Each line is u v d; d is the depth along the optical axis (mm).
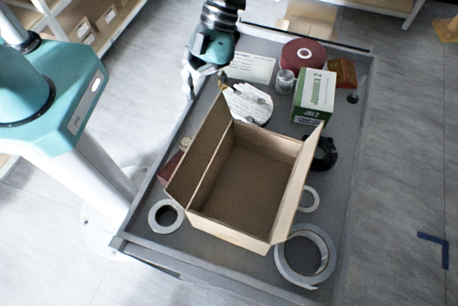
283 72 748
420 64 2003
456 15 2073
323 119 686
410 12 2055
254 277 549
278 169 657
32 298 1262
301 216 609
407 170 1603
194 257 541
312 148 479
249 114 692
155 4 2265
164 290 1286
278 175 650
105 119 1727
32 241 1378
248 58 831
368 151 1657
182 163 459
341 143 699
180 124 687
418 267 1357
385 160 1631
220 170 646
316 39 903
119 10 2003
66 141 659
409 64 2002
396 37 2134
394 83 1914
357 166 642
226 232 514
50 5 1422
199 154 500
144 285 1294
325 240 542
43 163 773
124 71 1917
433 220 1468
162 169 599
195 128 712
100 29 1875
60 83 685
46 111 644
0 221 1421
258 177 646
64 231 1403
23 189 1503
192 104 724
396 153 1654
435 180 1577
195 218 514
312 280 508
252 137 618
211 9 429
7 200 1473
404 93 1874
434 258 1378
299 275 511
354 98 750
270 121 727
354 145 697
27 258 1341
